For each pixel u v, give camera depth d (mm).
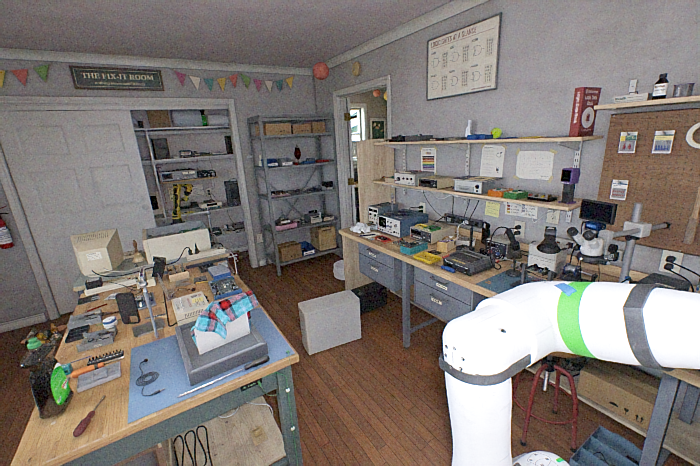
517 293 571
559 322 523
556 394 1770
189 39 2665
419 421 1817
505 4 1946
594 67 1638
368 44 3035
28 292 3034
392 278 2393
